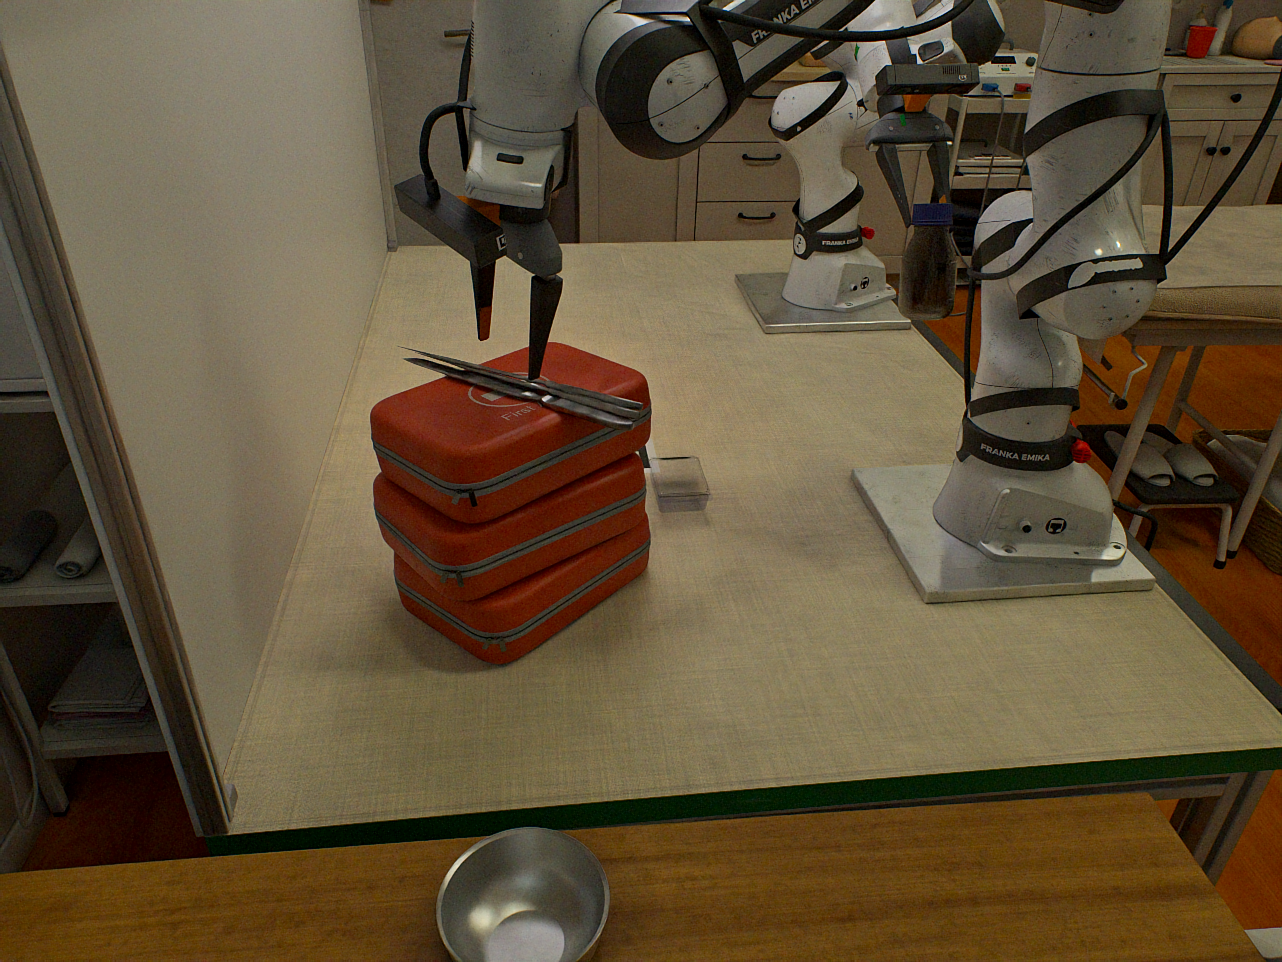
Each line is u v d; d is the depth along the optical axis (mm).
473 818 837
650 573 1129
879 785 880
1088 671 1002
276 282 1130
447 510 903
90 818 1683
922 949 589
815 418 1473
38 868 1598
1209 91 3760
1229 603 2262
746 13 717
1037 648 1031
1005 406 1075
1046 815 676
